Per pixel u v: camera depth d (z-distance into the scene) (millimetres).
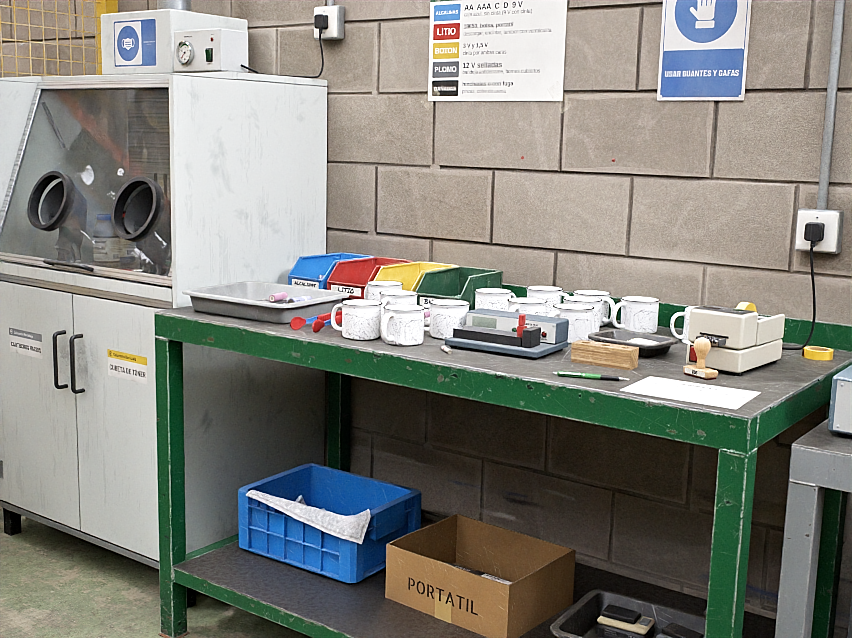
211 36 2765
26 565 3143
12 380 3211
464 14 2760
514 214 2750
